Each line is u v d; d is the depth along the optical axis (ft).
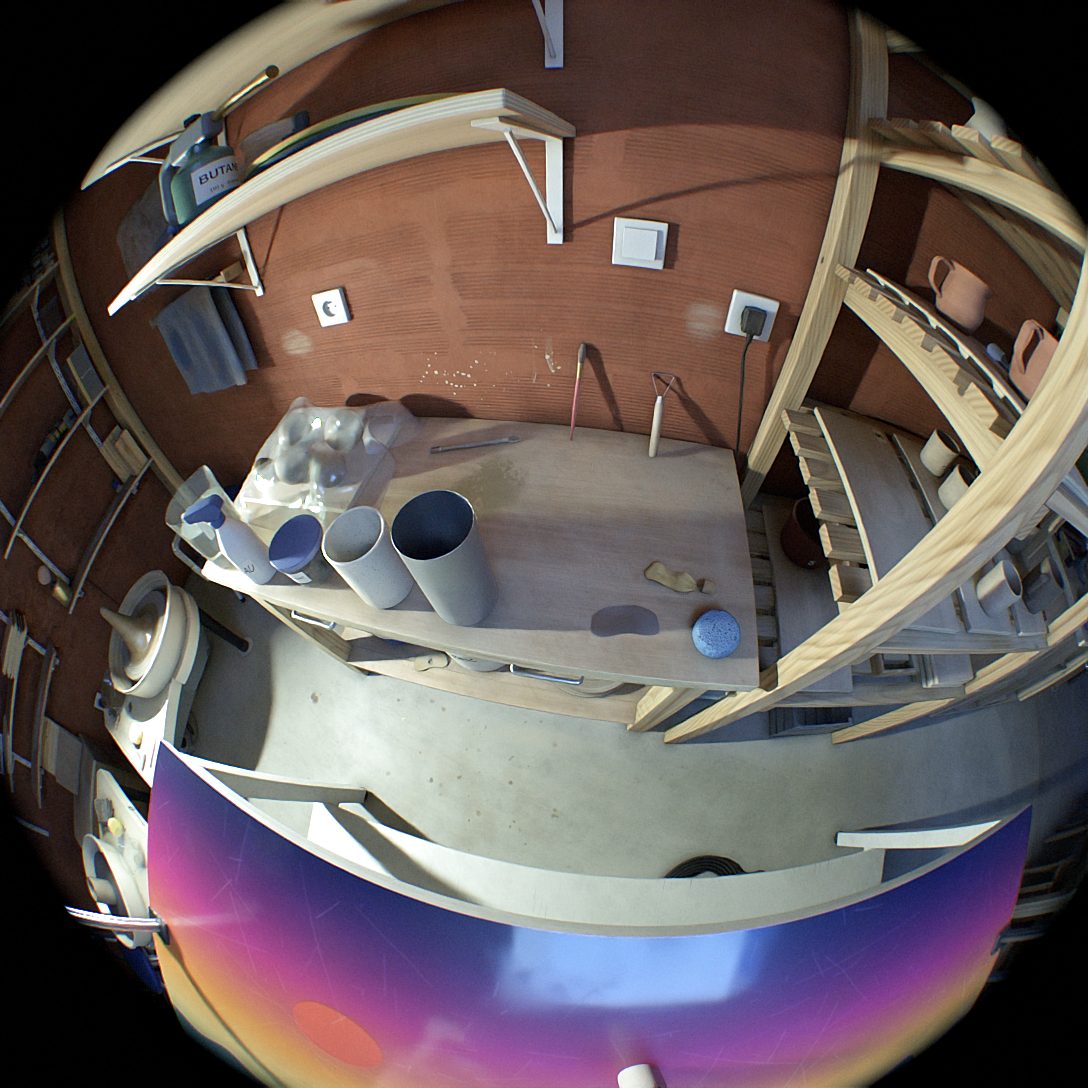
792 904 1.946
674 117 0.869
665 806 3.241
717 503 2.190
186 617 2.671
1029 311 0.668
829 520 1.490
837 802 3.022
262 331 2.012
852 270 1.081
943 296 0.776
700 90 0.703
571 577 1.913
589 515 2.130
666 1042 0.522
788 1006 0.528
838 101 0.460
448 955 0.809
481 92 0.381
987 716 3.118
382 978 0.687
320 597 1.827
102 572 2.635
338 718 3.661
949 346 0.684
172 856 0.716
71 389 1.431
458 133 0.689
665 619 1.784
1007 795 2.161
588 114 0.923
